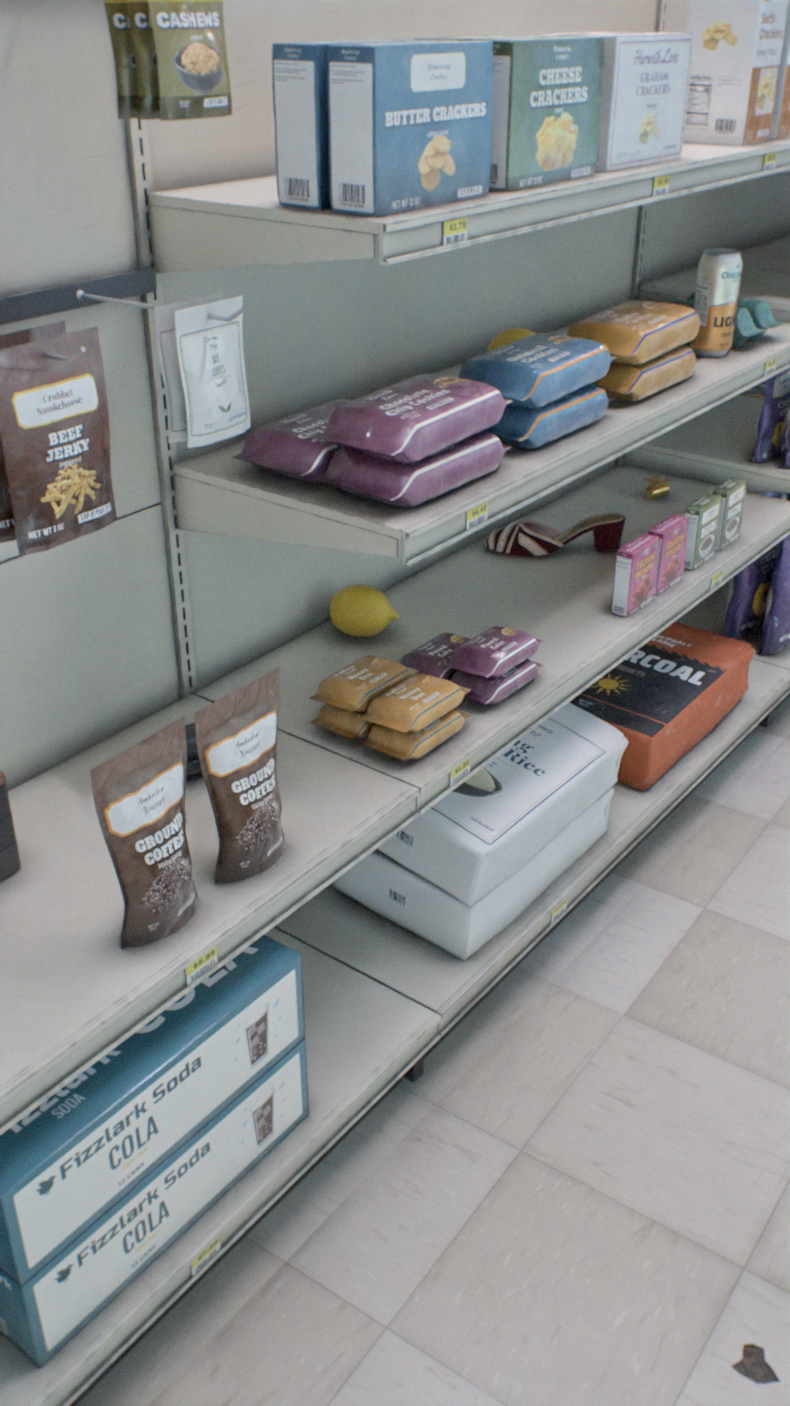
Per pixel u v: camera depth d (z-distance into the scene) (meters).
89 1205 1.193
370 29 1.585
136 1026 1.186
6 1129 1.084
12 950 1.229
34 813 1.435
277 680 1.294
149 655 1.611
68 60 1.256
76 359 1.127
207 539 1.631
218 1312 1.426
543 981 1.908
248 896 1.304
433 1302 1.437
